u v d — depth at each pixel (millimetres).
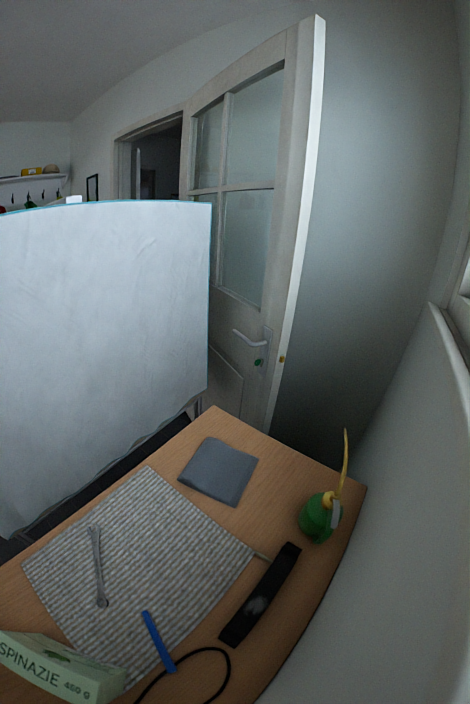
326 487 514
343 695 73
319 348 1096
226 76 551
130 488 475
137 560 344
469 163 329
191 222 656
